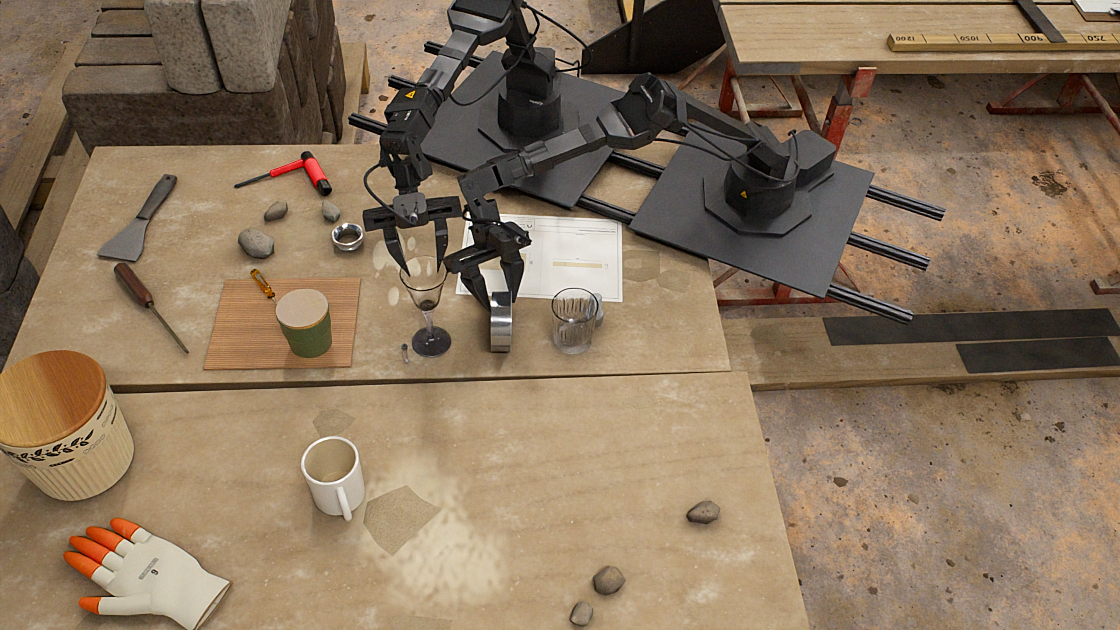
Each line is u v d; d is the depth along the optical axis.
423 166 1.396
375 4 3.576
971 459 2.349
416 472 1.406
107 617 1.241
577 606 1.268
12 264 2.030
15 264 2.044
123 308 1.588
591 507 1.380
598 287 1.663
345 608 1.265
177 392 1.482
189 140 2.007
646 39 3.243
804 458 2.331
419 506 1.369
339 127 2.791
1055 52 2.058
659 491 1.402
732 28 2.063
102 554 1.272
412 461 1.418
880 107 3.285
